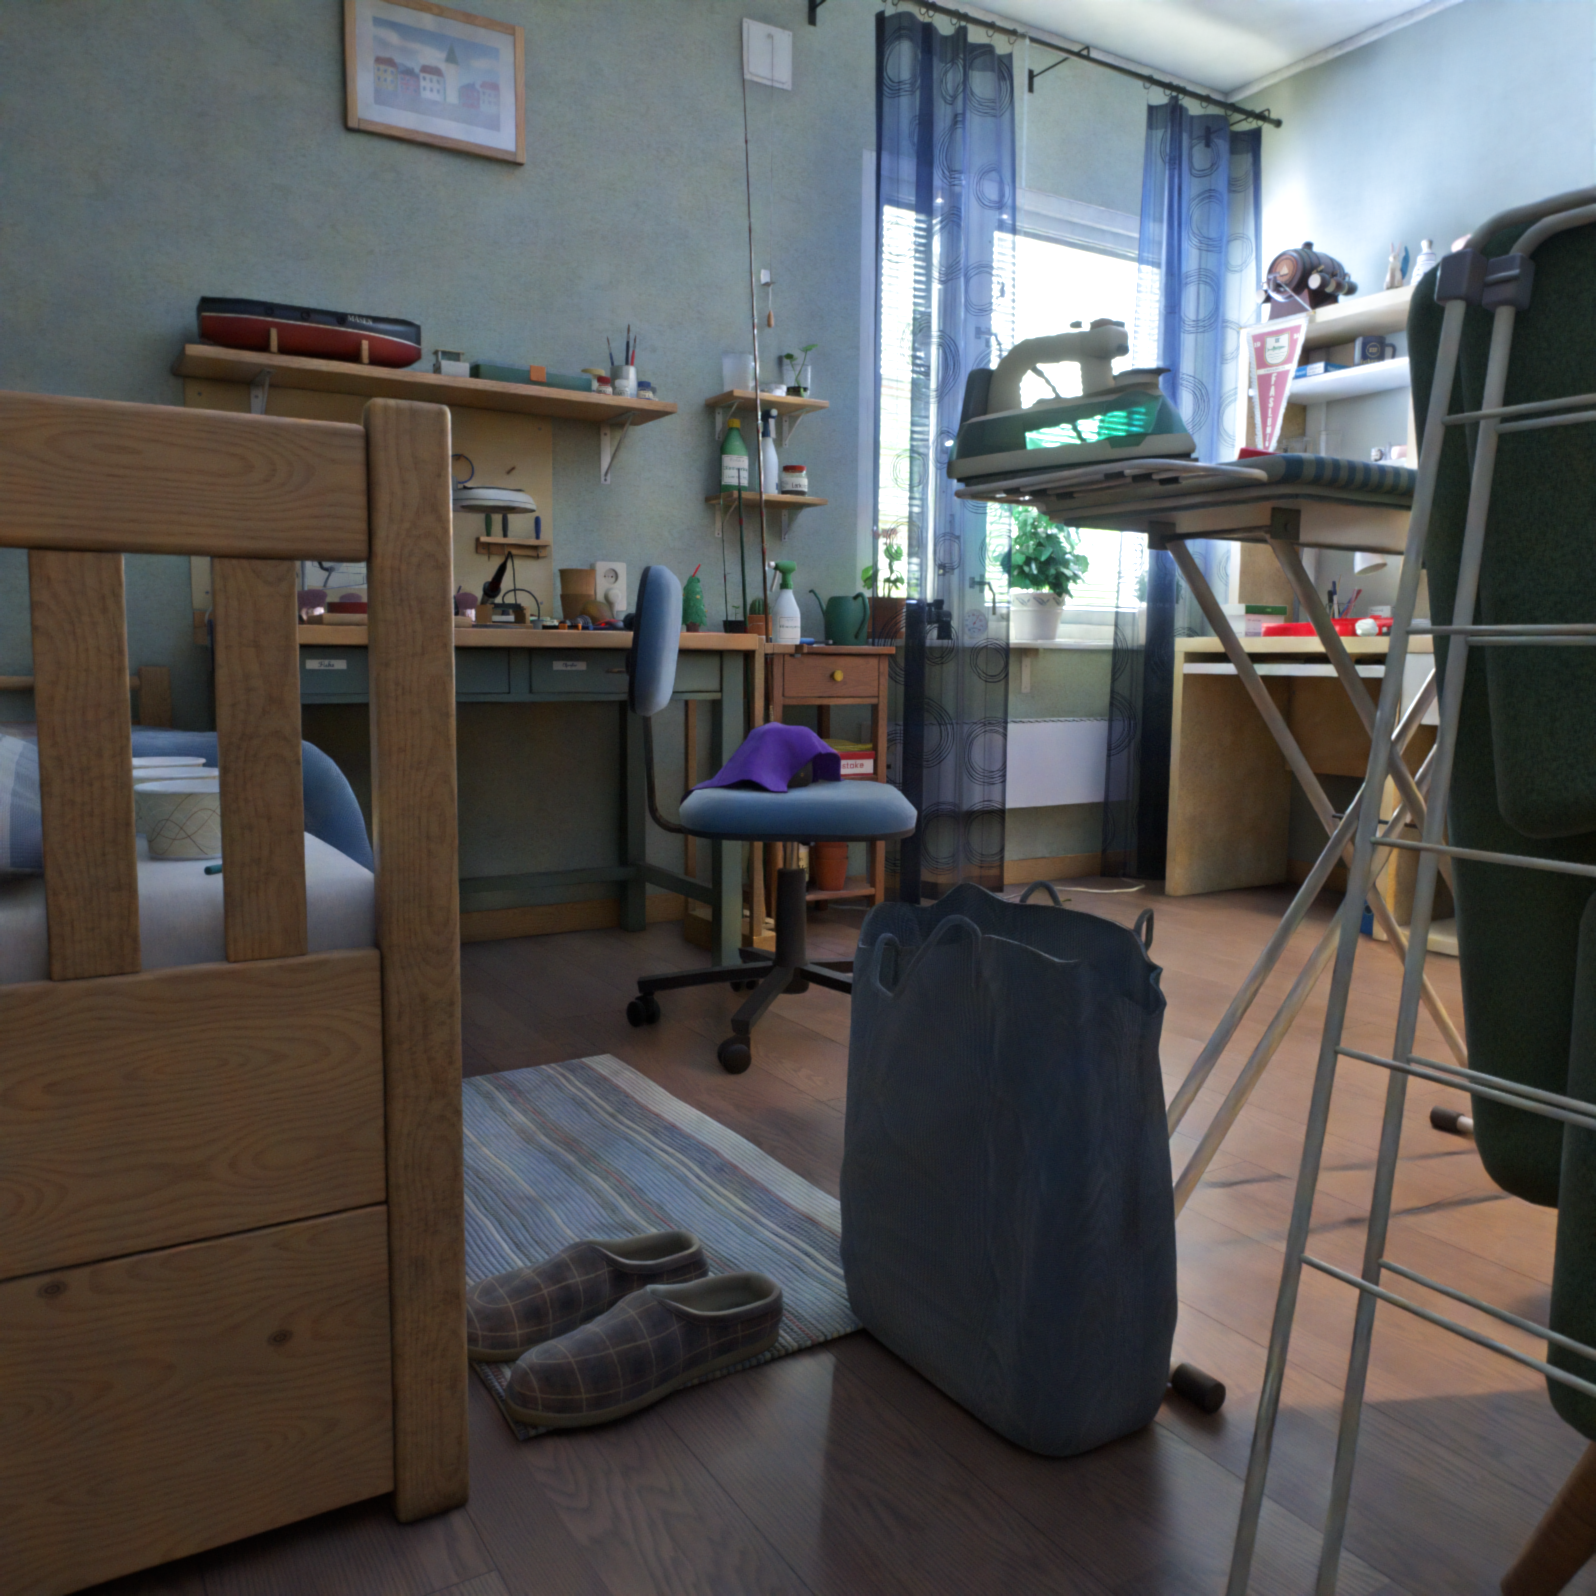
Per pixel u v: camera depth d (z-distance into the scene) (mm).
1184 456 1153
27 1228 880
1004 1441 1159
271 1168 960
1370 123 3742
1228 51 3865
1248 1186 1727
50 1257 889
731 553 3401
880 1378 1258
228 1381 958
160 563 2707
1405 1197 1696
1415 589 855
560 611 3173
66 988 878
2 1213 871
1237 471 1141
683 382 3284
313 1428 995
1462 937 996
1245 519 1380
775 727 2389
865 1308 1322
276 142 2744
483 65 2934
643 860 3261
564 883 3097
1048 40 3757
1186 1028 2464
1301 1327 1362
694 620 2847
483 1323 1261
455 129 2917
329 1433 1002
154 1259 924
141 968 907
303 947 961
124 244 2617
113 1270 910
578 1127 1904
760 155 3334
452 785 997
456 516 3006
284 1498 988
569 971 2855
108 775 883
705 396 3319
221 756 920
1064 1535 1035
